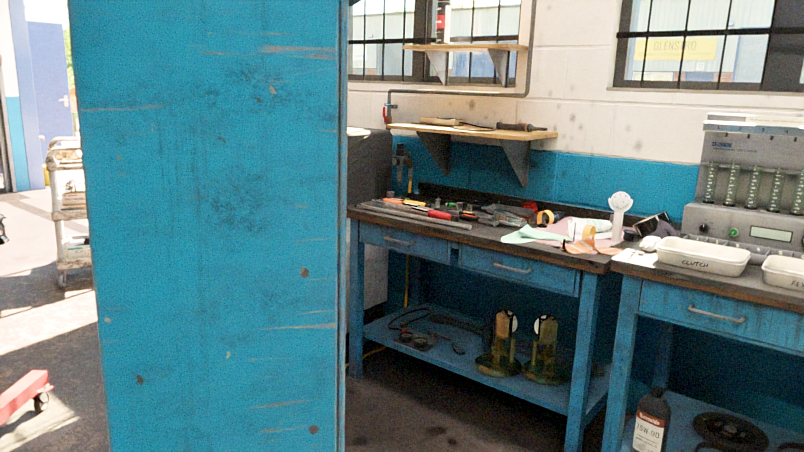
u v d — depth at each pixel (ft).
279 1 1.719
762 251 5.991
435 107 9.719
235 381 1.956
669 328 7.544
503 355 8.223
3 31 21.452
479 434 7.837
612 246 6.810
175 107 1.711
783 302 4.937
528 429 7.984
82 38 1.608
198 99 1.723
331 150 1.862
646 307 5.763
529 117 8.683
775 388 7.207
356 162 9.245
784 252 5.871
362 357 9.172
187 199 1.780
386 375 9.342
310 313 1.971
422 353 8.408
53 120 27.629
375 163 9.612
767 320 5.115
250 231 1.853
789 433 6.922
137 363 1.856
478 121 9.241
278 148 1.816
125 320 1.815
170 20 1.655
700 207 6.619
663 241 5.941
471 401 8.648
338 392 2.077
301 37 1.758
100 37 1.619
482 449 7.517
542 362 8.048
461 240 7.319
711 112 7.159
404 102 10.108
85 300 12.066
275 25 1.731
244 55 1.728
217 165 1.780
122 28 1.628
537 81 8.516
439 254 7.688
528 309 9.225
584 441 7.750
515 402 8.656
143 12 1.633
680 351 7.857
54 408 8.154
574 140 8.307
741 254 5.663
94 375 9.077
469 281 9.854
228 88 1.737
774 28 6.728
